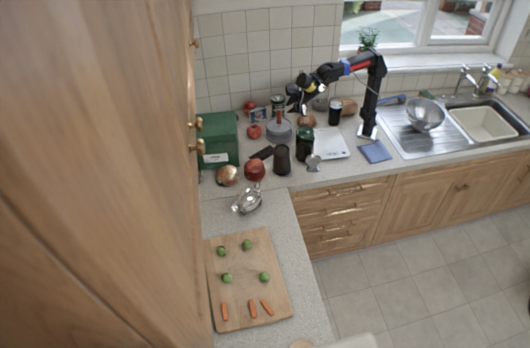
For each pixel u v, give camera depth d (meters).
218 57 1.536
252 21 1.439
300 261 1.143
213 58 1.533
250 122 1.701
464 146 1.562
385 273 2.061
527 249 2.121
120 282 0.172
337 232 1.822
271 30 1.492
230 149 1.396
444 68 1.826
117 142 0.221
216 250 1.123
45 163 0.114
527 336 1.688
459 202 1.939
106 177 0.180
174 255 0.349
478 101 1.884
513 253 2.106
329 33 1.561
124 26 0.256
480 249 2.147
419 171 1.590
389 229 1.953
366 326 1.819
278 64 1.635
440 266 2.074
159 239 0.304
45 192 0.112
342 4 1.460
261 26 1.467
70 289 0.161
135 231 0.219
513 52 1.854
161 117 0.391
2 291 0.150
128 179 0.240
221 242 1.175
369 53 1.282
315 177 1.424
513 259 2.072
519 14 1.730
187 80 0.801
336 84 1.797
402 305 1.899
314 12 1.465
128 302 0.187
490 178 1.815
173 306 0.283
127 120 0.243
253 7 1.398
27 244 0.128
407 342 1.734
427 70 1.814
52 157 0.121
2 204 0.109
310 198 1.543
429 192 1.752
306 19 1.484
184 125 0.611
